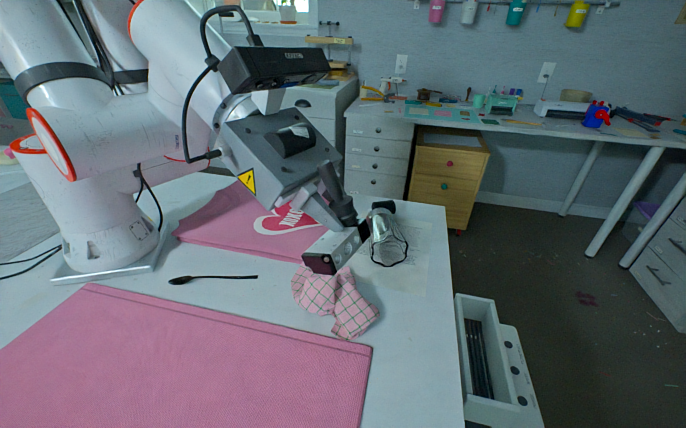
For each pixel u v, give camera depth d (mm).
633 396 1170
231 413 350
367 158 1805
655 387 1202
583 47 1756
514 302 1550
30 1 301
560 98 1833
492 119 1634
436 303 501
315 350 419
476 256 1848
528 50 1822
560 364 1273
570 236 2053
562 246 1957
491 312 801
